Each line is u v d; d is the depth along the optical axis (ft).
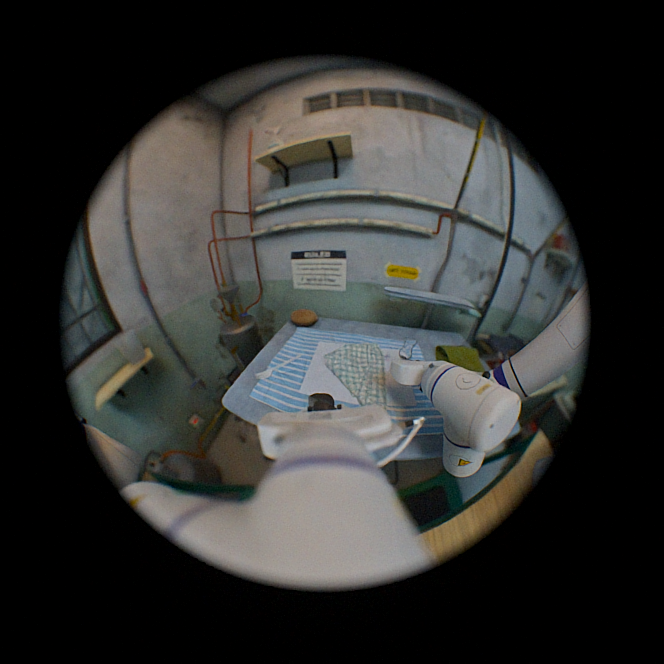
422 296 1.769
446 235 1.571
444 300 1.668
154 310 1.314
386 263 2.198
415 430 0.434
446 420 0.465
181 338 1.930
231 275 3.130
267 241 2.492
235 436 2.648
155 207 0.762
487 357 1.446
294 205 1.995
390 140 0.924
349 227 2.034
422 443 0.783
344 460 0.196
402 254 2.028
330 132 1.032
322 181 1.658
